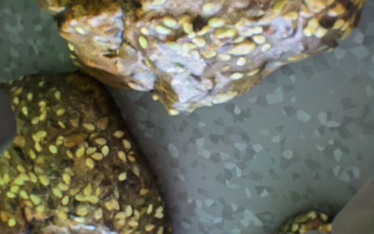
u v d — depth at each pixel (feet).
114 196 0.676
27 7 0.729
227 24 0.515
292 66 0.613
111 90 0.726
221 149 0.694
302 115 0.632
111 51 0.587
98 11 0.536
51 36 0.731
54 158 0.666
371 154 0.615
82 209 0.672
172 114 0.641
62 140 0.662
